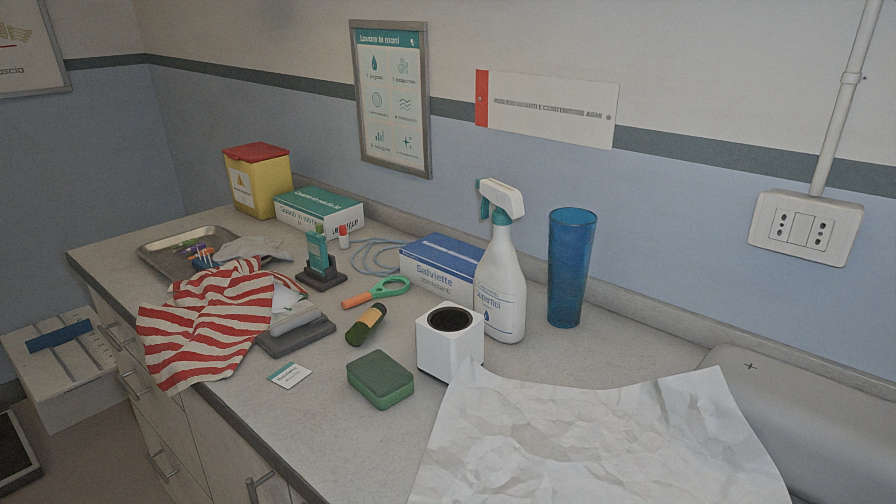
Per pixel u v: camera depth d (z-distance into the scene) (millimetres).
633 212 906
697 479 646
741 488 624
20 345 1927
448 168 1170
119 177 2146
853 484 554
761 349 822
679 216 854
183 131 2091
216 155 1960
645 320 945
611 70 848
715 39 734
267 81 1550
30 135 1895
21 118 1862
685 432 679
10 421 1918
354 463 677
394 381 770
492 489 637
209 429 967
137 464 1815
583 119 907
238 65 1631
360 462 679
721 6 716
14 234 1944
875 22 609
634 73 825
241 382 822
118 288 1091
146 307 969
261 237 1268
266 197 1390
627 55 823
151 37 1993
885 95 634
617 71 842
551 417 743
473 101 1059
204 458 1080
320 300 1038
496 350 886
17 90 1828
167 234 1335
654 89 813
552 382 812
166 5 1821
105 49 1986
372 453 692
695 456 670
